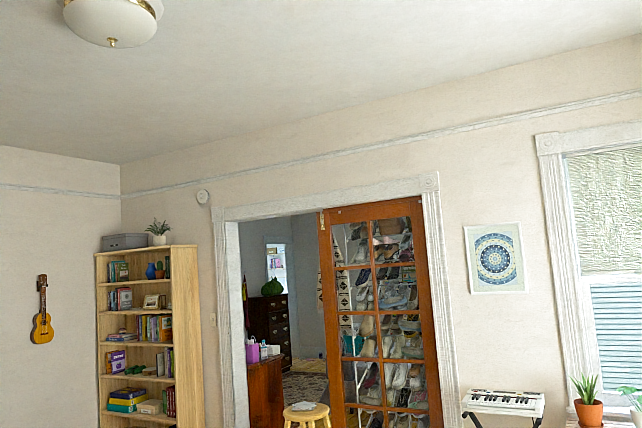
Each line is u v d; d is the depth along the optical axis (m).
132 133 3.743
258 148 3.886
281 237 8.185
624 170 2.624
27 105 2.996
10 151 3.837
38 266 3.926
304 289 8.330
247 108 3.361
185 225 4.248
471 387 2.953
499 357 2.882
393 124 3.308
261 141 3.874
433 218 3.112
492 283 2.916
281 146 3.772
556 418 2.713
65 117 3.265
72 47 2.298
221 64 2.613
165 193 4.397
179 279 3.912
